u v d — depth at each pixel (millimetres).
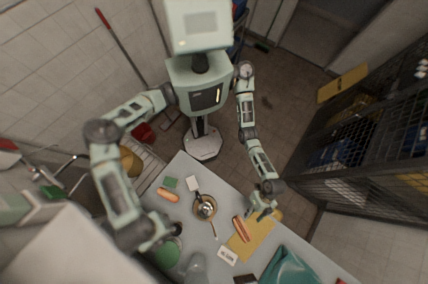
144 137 1982
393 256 939
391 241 992
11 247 445
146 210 876
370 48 1846
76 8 818
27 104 884
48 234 372
